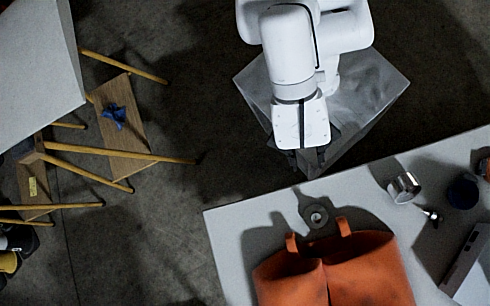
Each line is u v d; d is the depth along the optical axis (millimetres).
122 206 1930
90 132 2069
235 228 836
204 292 1737
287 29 397
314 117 499
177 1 2085
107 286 1871
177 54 2013
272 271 747
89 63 2168
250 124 1833
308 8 405
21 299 2008
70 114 2134
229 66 1920
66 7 903
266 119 1486
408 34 1712
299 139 534
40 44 852
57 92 839
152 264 1829
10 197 2158
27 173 1719
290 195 819
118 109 1637
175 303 1762
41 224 1868
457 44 1638
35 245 2024
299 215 806
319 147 560
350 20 630
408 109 1652
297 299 682
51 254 1999
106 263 1896
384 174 776
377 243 703
